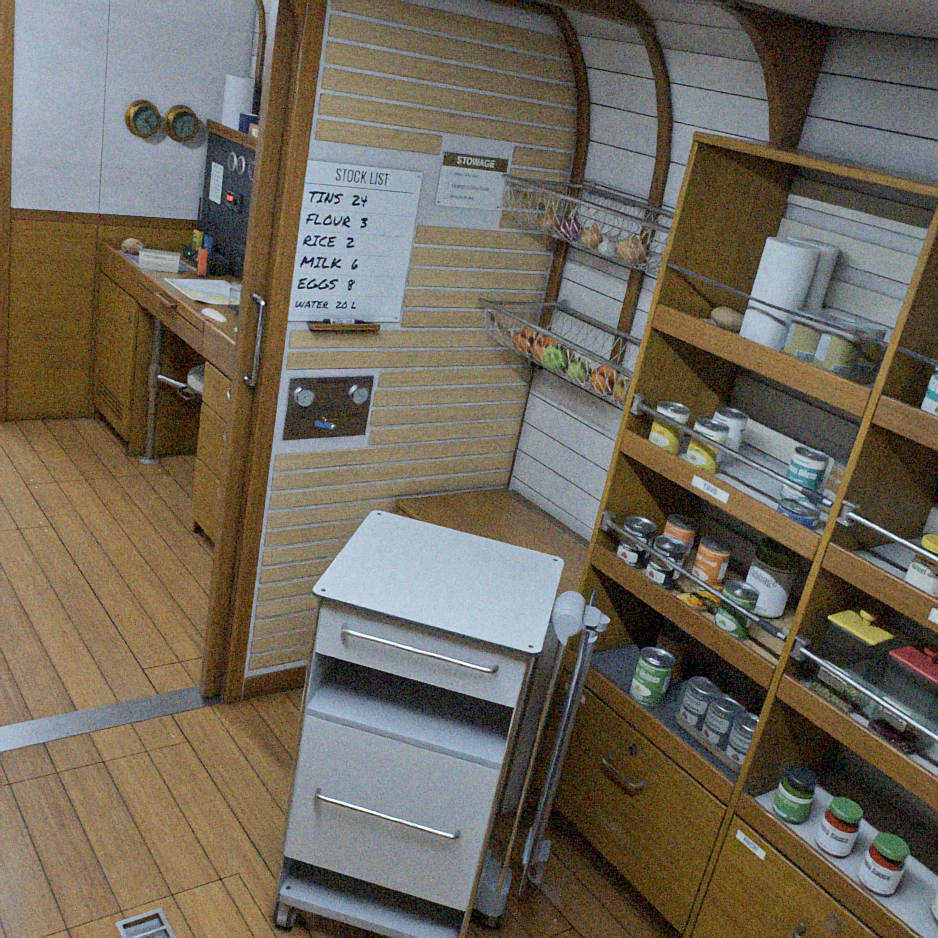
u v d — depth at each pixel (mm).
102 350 4650
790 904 2135
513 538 2978
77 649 3161
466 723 2143
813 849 2084
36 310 4518
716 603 2388
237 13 4491
